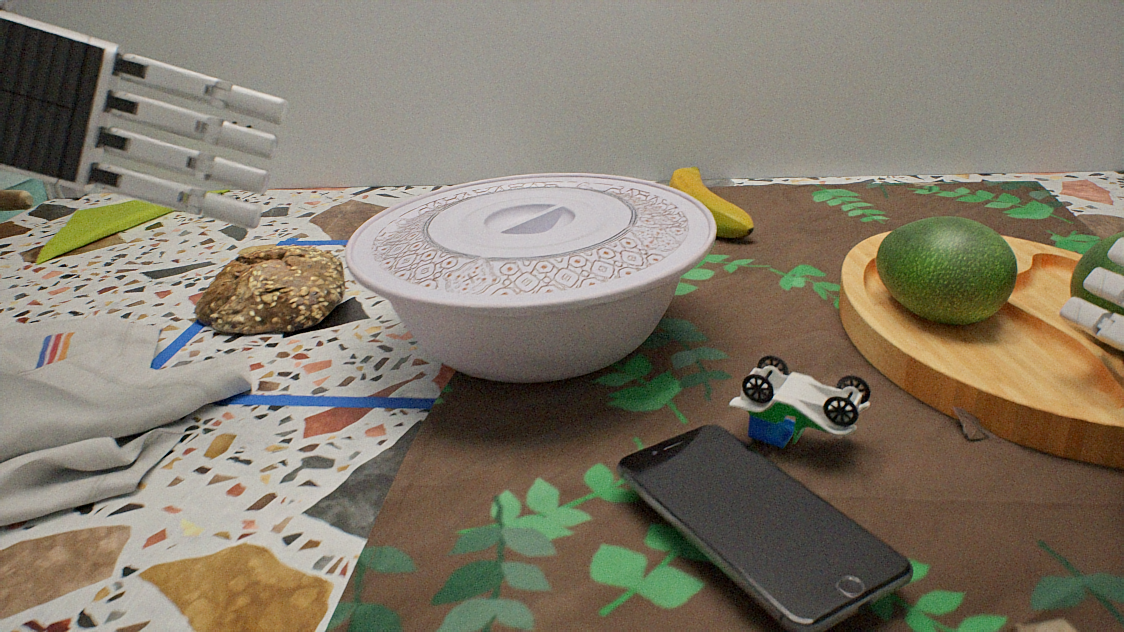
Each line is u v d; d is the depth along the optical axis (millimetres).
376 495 461
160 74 465
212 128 475
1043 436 451
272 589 402
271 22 900
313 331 645
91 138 457
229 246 823
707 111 881
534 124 911
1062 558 385
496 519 435
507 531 427
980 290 522
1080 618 354
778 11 830
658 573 394
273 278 656
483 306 466
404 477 472
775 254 711
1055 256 620
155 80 465
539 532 424
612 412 517
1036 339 536
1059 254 619
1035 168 862
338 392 561
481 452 489
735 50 851
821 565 364
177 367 602
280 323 640
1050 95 831
